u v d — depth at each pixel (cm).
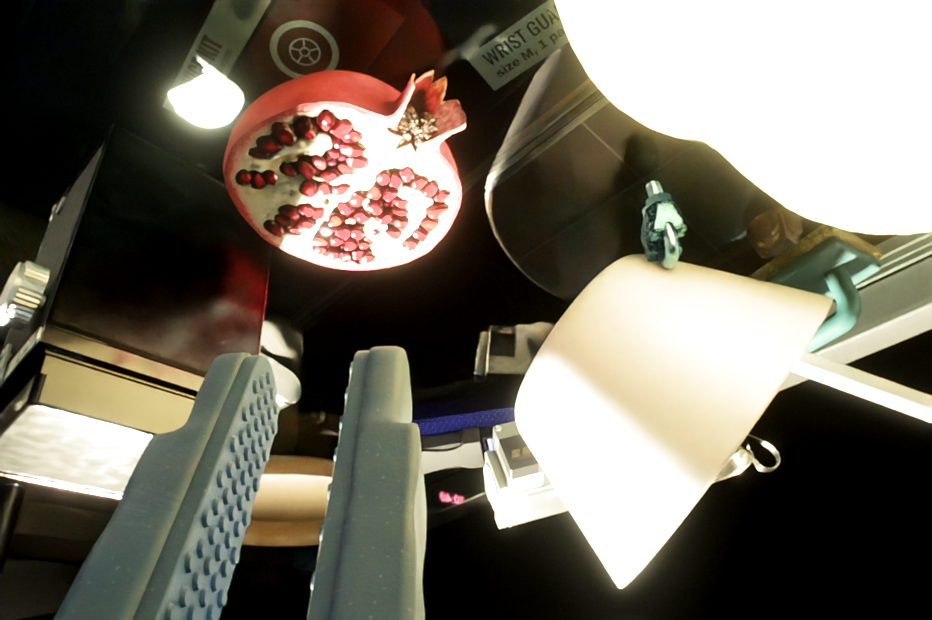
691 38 19.1
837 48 15.6
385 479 10.1
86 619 8.0
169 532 9.3
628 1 21.7
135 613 8.2
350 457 10.6
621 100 28.7
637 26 22.1
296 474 56.9
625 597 502.4
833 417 322.3
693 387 28.7
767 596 657.3
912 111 16.3
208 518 9.9
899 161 17.9
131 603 8.2
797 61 16.4
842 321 39.2
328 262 29.6
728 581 616.2
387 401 11.9
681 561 547.0
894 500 477.8
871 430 344.1
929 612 460.6
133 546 9.0
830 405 308.7
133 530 9.3
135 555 8.9
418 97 24.3
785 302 30.9
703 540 519.2
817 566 681.0
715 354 29.1
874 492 452.0
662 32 20.6
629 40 23.5
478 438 54.7
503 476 52.5
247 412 12.0
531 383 34.5
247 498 11.9
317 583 8.6
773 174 20.2
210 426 11.2
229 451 11.1
